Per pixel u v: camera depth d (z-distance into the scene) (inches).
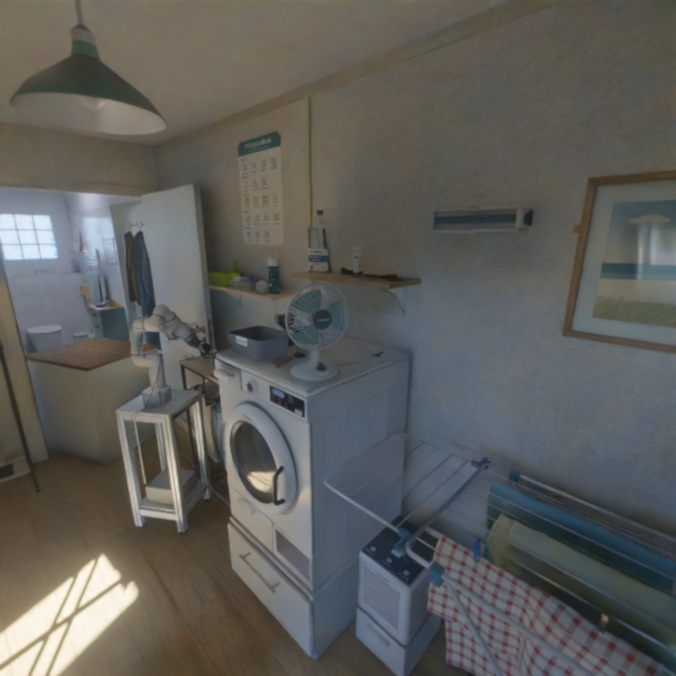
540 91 44.79
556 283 47.58
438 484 66.91
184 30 51.97
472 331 56.75
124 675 58.24
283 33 52.69
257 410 55.28
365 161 64.33
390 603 54.57
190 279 103.96
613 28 39.24
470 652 41.87
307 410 47.73
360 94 62.41
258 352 57.71
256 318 97.87
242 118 84.77
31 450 111.44
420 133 56.39
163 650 61.76
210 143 96.93
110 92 33.08
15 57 59.95
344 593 62.05
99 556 79.83
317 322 48.28
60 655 61.00
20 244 204.68
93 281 188.20
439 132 54.33
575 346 47.47
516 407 54.30
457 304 57.60
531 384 52.19
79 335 216.60
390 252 64.39
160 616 67.28
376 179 63.48
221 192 97.81
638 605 32.99
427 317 61.77
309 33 52.68
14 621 66.36
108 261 177.11
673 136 37.70
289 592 59.27
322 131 69.75
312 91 68.84
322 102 68.40
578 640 29.96
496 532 44.21
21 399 107.40
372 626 58.77
